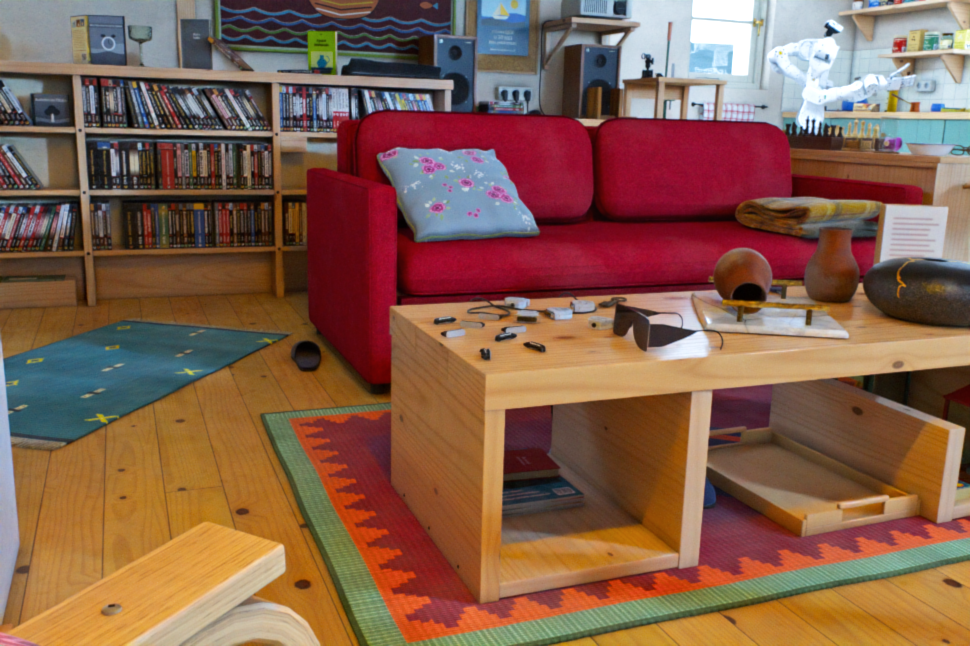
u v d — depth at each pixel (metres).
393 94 4.049
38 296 3.705
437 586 1.573
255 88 3.977
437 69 4.096
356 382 2.788
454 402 1.578
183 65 3.849
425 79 4.057
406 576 1.604
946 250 3.314
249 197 4.064
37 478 2.000
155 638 0.448
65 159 3.765
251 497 1.932
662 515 1.696
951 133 5.448
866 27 6.715
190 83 3.877
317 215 3.142
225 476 2.039
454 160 2.973
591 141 3.413
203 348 3.113
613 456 1.857
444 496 1.658
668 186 3.404
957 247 3.330
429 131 3.081
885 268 1.931
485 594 1.517
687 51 6.423
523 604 1.521
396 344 1.899
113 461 2.108
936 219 2.123
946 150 3.318
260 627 0.523
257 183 3.917
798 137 3.867
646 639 1.440
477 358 1.519
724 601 1.548
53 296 3.726
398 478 1.942
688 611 1.514
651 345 1.585
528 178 3.201
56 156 3.751
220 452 2.183
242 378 2.797
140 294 3.963
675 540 1.660
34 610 1.474
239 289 4.112
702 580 1.618
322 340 3.298
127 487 1.965
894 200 3.242
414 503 1.841
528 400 1.463
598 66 4.826
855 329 1.820
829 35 5.929
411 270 2.590
